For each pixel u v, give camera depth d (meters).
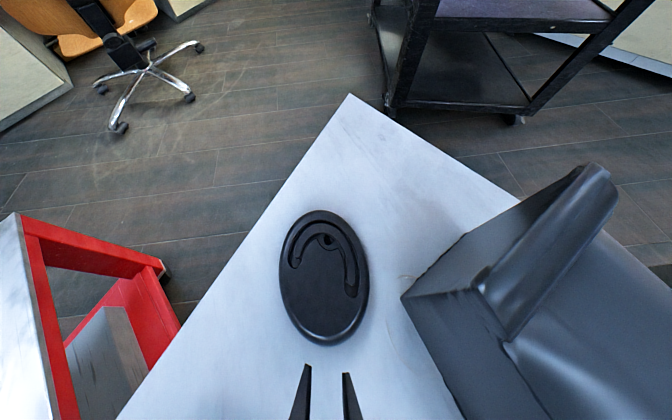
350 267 0.259
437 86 1.080
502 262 0.116
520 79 1.276
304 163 0.359
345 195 0.325
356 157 0.360
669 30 1.053
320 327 0.230
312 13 1.847
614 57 1.223
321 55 1.519
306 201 0.324
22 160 1.172
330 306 0.239
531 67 1.326
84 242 0.539
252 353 0.235
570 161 0.979
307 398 0.126
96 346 0.533
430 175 0.334
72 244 0.503
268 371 0.227
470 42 1.257
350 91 1.307
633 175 0.927
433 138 1.090
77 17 0.886
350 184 0.334
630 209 0.854
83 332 0.549
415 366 0.222
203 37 1.744
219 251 0.862
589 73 1.269
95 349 0.530
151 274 0.692
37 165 1.148
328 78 1.383
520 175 0.957
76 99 1.421
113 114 1.201
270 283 0.270
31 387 0.292
